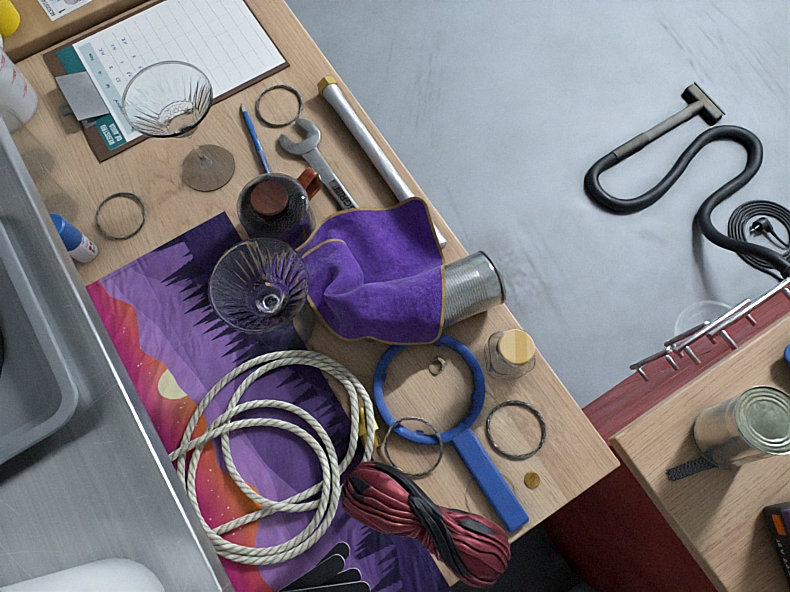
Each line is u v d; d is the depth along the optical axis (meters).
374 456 0.707
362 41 1.979
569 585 1.454
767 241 1.741
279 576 0.665
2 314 0.323
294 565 0.668
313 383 0.734
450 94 1.910
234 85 0.872
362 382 0.735
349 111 0.834
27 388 0.310
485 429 0.716
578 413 0.721
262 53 0.890
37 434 0.289
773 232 1.725
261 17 0.916
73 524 0.293
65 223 0.712
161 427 0.718
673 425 0.735
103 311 0.765
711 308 1.677
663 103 1.894
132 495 0.297
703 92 1.873
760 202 1.781
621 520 0.886
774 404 0.636
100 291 0.774
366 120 0.855
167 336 0.754
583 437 0.712
